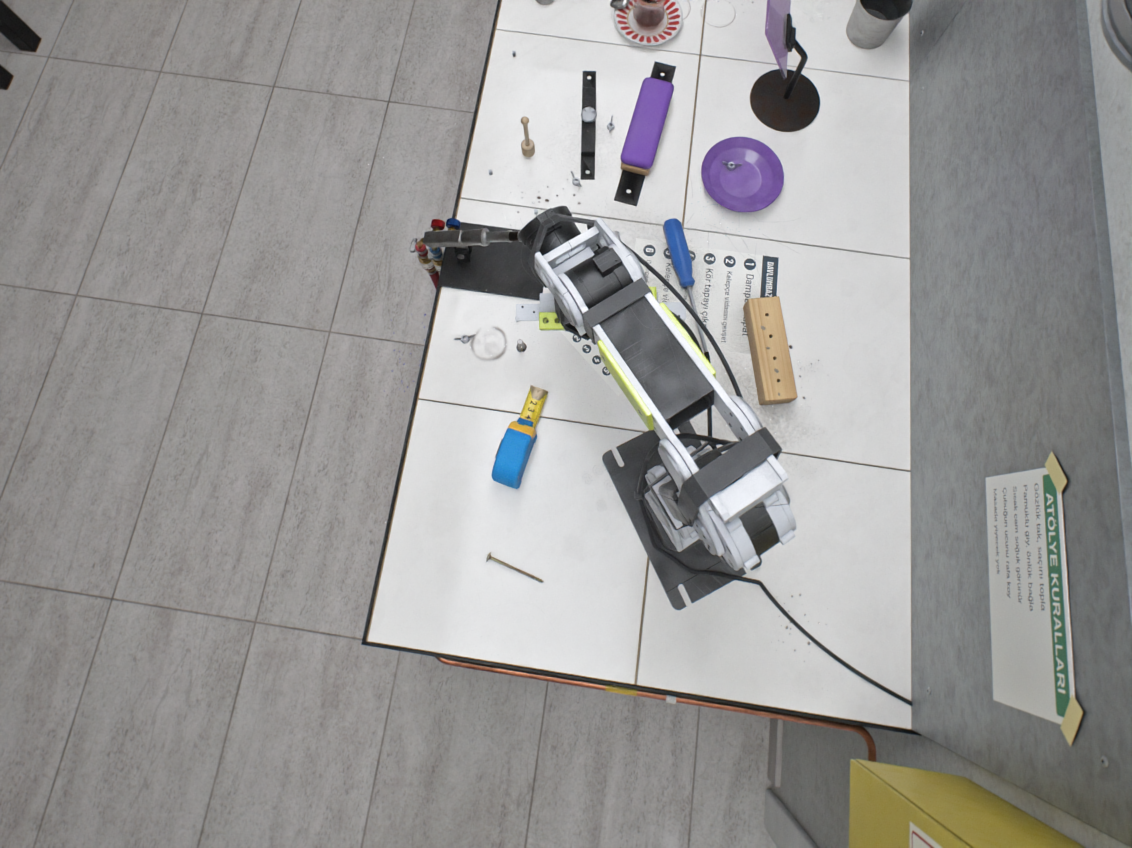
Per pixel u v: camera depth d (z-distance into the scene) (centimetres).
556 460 113.6
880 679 104.1
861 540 110.0
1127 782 63.1
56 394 193.5
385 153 216.4
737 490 68.4
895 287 122.7
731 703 103.0
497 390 117.0
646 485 111.4
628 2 138.5
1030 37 95.1
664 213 126.9
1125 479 69.0
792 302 121.8
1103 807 65.4
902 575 108.4
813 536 110.1
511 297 121.9
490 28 230.5
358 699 171.1
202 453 188.8
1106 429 71.4
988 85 104.6
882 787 81.0
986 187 101.3
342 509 184.5
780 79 134.3
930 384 110.2
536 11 140.1
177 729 169.0
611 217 126.6
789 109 132.1
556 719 169.9
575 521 110.7
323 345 197.9
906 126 132.5
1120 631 66.2
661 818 163.8
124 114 220.3
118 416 191.7
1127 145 76.6
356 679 172.4
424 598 107.2
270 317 200.4
